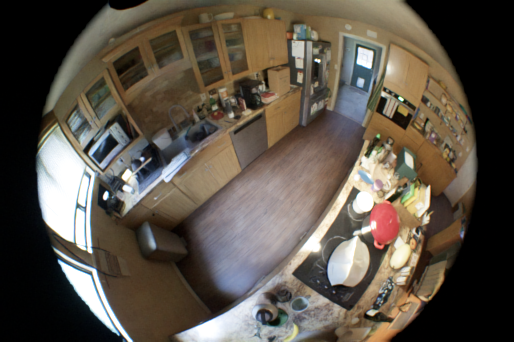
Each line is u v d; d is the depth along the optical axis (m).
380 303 0.253
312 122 2.832
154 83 1.054
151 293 0.570
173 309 0.587
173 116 1.465
